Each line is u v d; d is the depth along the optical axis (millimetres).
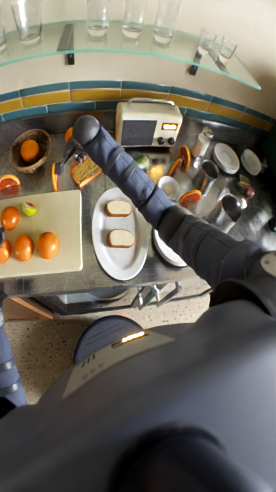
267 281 190
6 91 522
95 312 1316
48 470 75
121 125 653
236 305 177
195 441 80
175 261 617
